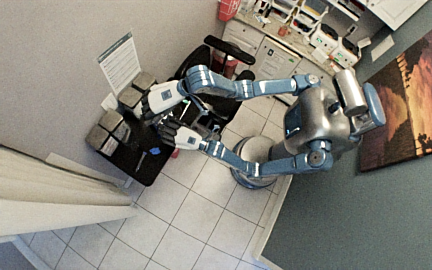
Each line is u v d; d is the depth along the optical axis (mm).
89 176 962
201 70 541
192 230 1658
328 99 827
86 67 555
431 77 609
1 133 323
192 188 1808
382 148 845
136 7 599
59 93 492
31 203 306
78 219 516
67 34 400
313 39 1597
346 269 680
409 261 418
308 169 837
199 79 536
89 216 598
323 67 1583
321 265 851
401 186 637
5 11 202
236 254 1649
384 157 802
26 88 356
